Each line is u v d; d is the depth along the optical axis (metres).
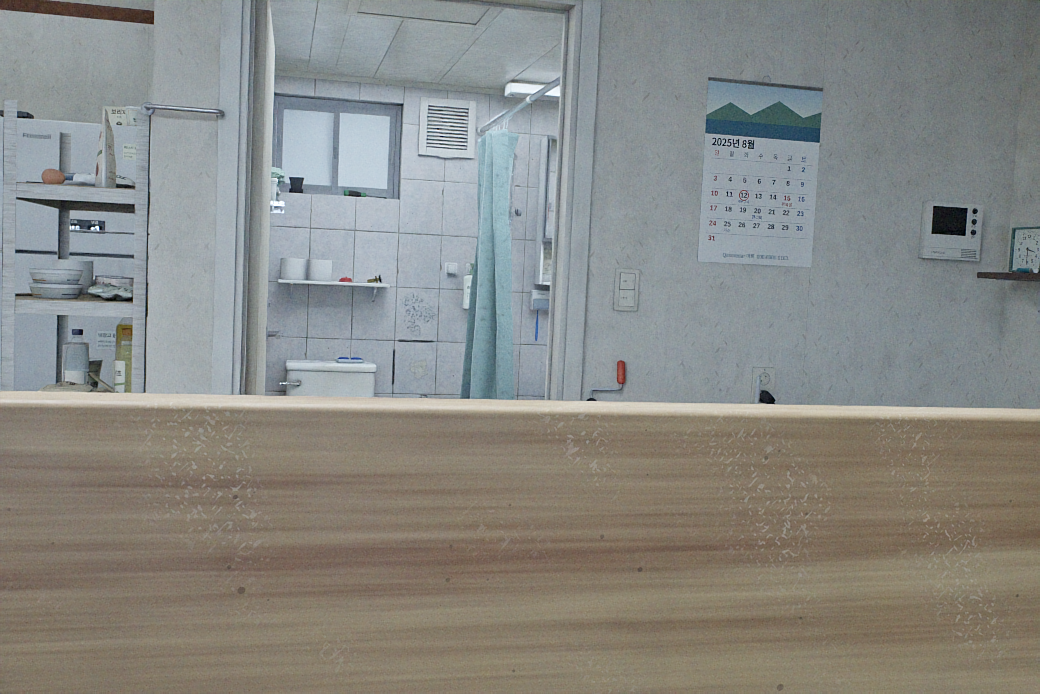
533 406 0.277
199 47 2.575
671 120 2.877
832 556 0.299
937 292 3.117
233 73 2.587
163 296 2.604
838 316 3.046
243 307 2.715
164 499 0.254
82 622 0.252
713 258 2.935
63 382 2.732
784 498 0.294
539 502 0.277
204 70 2.582
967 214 3.080
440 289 4.903
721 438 0.287
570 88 2.813
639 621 0.286
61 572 0.250
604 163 2.842
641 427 0.282
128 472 0.252
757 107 2.929
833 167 3.003
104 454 0.250
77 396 0.255
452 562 0.272
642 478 0.283
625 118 2.846
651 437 0.283
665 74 2.862
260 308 2.922
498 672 0.278
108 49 4.479
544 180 4.853
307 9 3.502
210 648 0.260
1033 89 3.074
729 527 0.290
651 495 0.284
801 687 0.300
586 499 0.280
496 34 3.740
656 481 0.284
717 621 0.292
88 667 0.253
